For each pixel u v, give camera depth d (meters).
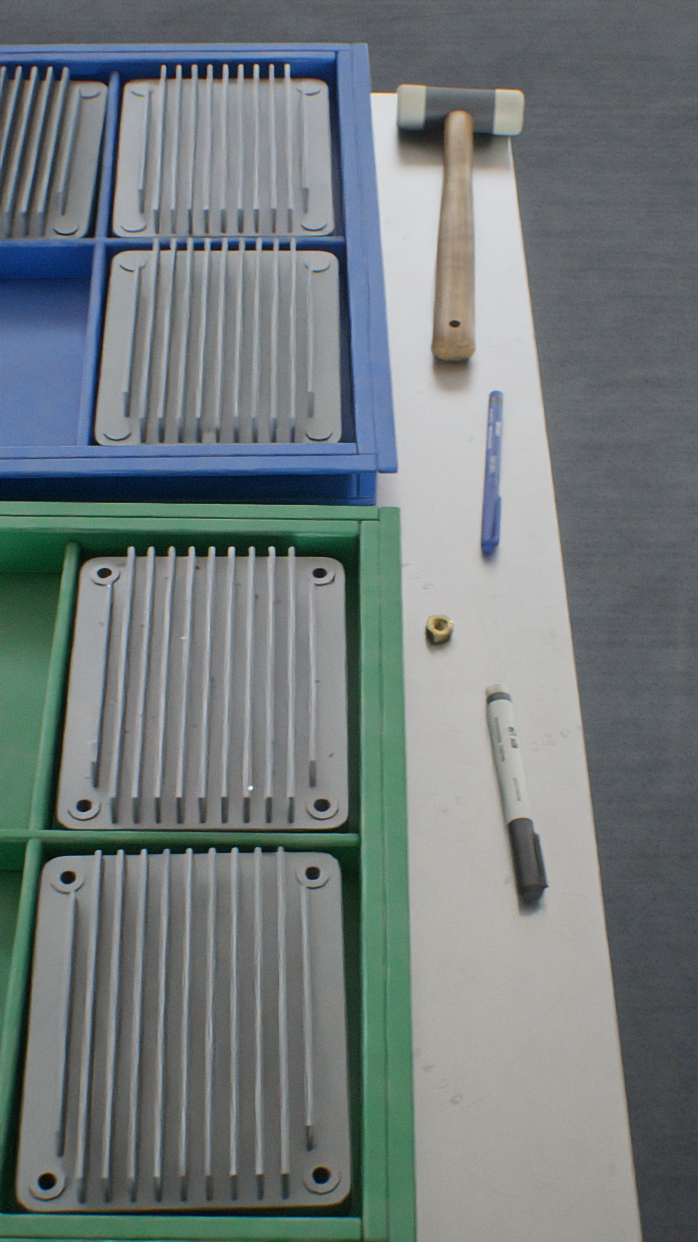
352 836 1.009
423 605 1.174
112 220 1.386
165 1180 0.886
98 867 0.977
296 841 1.006
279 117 1.438
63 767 1.040
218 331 1.276
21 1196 0.879
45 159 1.398
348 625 1.146
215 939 0.971
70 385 1.279
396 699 1.059
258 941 0.951
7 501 1.206
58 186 1.376
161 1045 0.912
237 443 1.206
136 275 1.284
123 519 1.144
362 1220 0.872
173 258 1.297
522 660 1.147
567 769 1.095
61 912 0.980
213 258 1.326
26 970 0.954
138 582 1.129
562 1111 0.955
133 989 0.951
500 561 1.199
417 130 1.494
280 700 1.073
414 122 1.479
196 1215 0.882
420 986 1.000
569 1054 0.976
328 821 1.020
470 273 1.351
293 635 1.082
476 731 1.111
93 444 1.224
